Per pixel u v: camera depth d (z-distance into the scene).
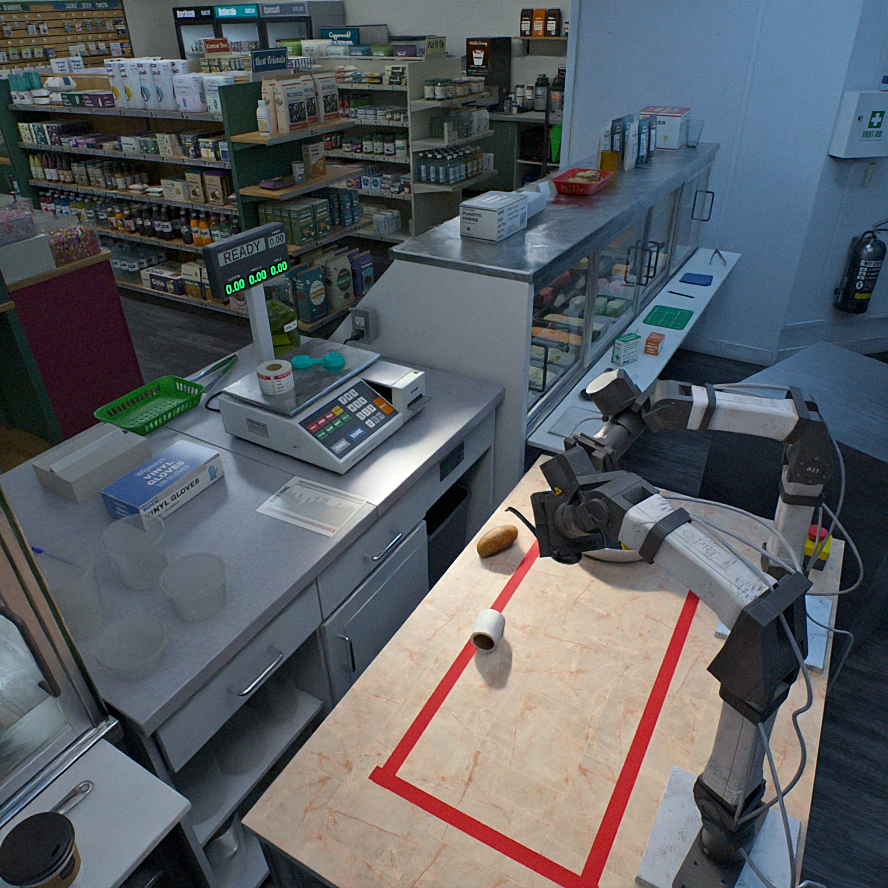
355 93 5.943
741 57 3.405
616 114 3.847
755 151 3.580
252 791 1.776
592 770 1.081
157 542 1.438
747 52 3.381
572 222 2.220
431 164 5.602
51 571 1.365
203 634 1.224
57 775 0.995
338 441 1.633
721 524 1.591
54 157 5.138
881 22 3.123
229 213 4.306
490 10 7.327
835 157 3.445
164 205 4.751
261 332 1.781
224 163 4.142
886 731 2.017
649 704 1.183
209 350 4.388
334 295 4.538
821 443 1.066
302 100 3.967
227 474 1.647
